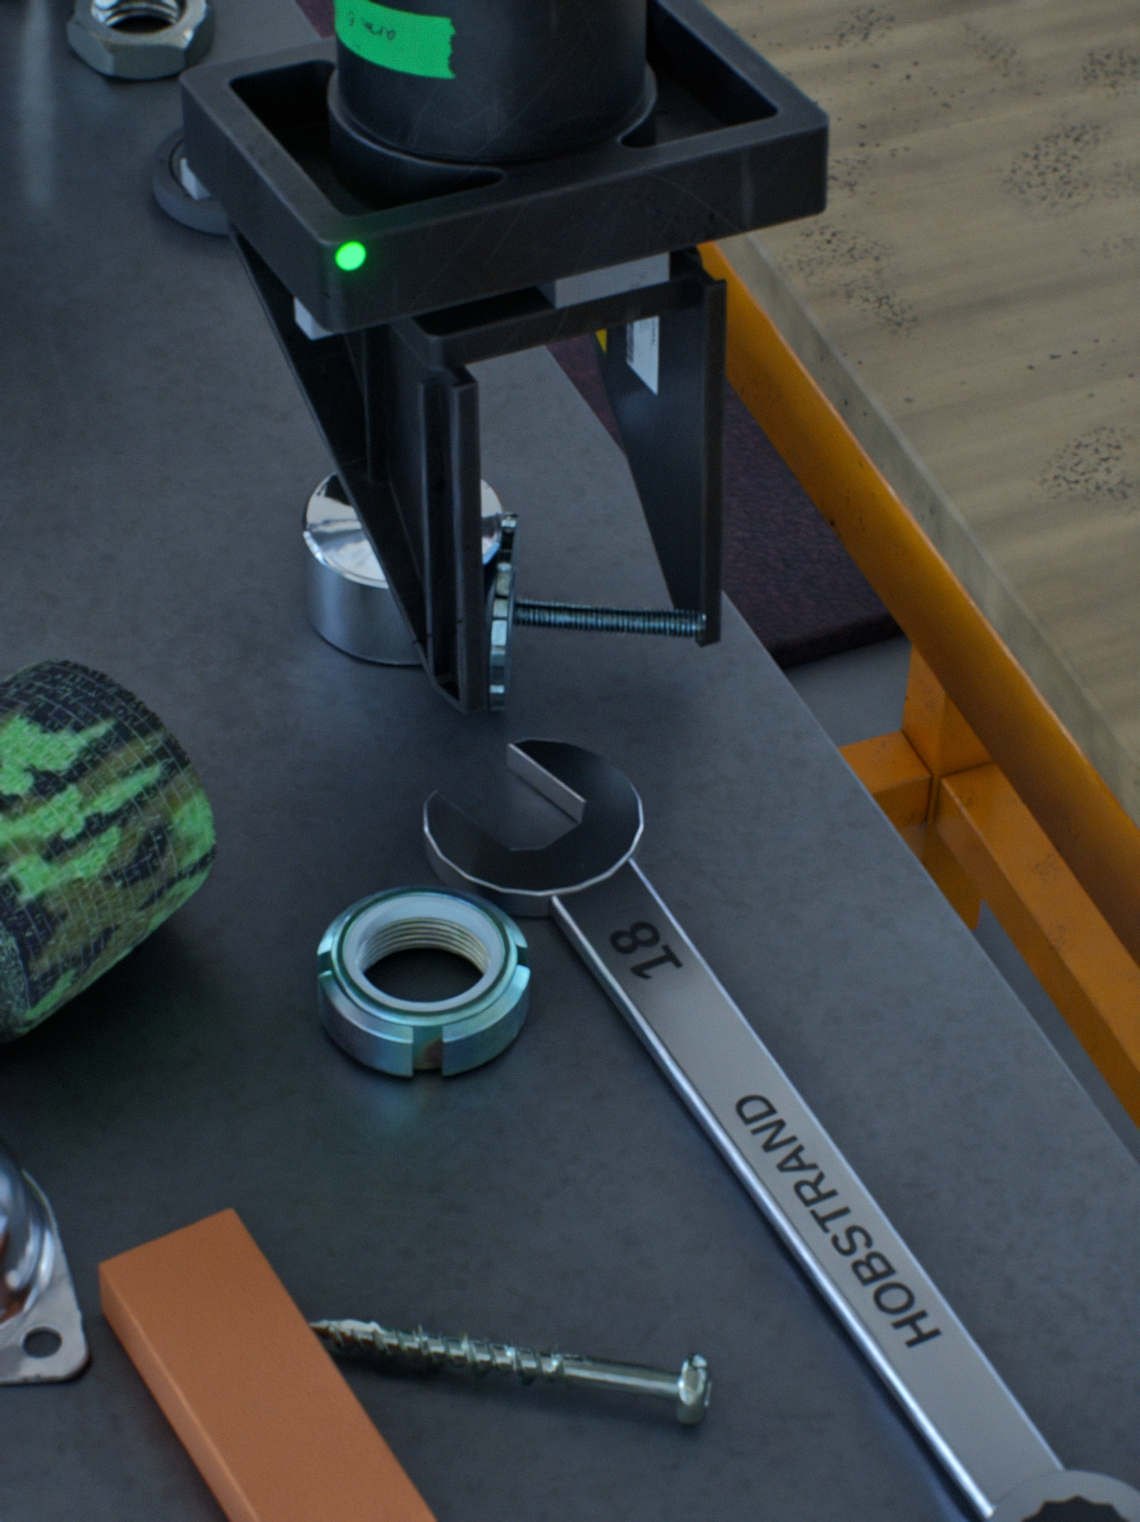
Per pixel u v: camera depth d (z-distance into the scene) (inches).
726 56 28.70
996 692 31.93
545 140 27.44
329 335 29.61
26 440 32.10
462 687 29.17
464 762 29.60
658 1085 27.39
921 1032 27.82
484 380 32.83
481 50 26.94
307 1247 26.29
